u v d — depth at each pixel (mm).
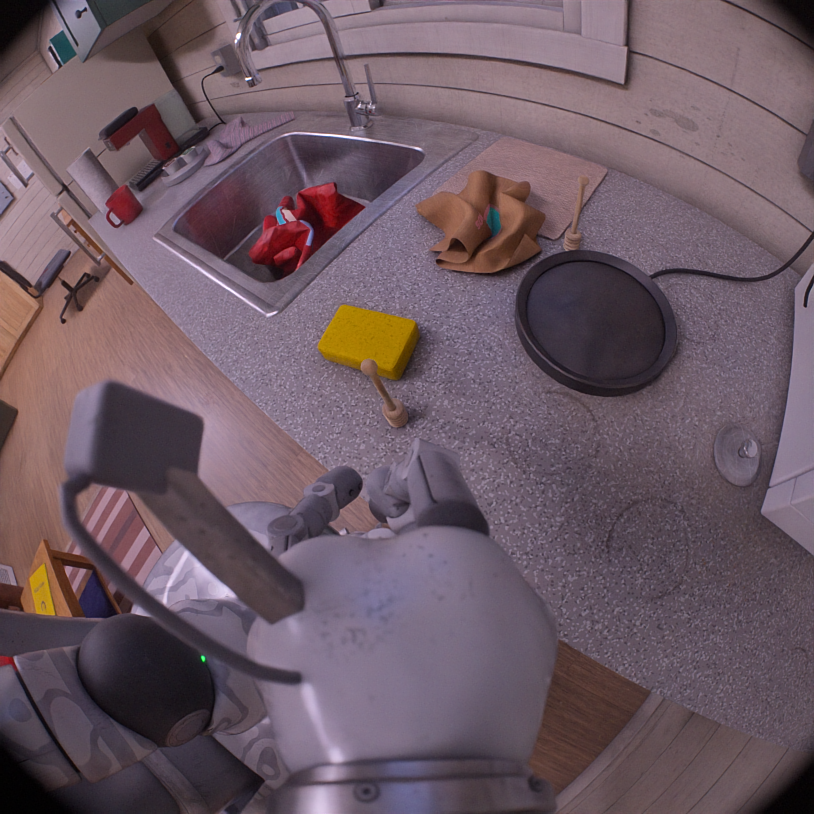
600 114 426
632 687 823
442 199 413
